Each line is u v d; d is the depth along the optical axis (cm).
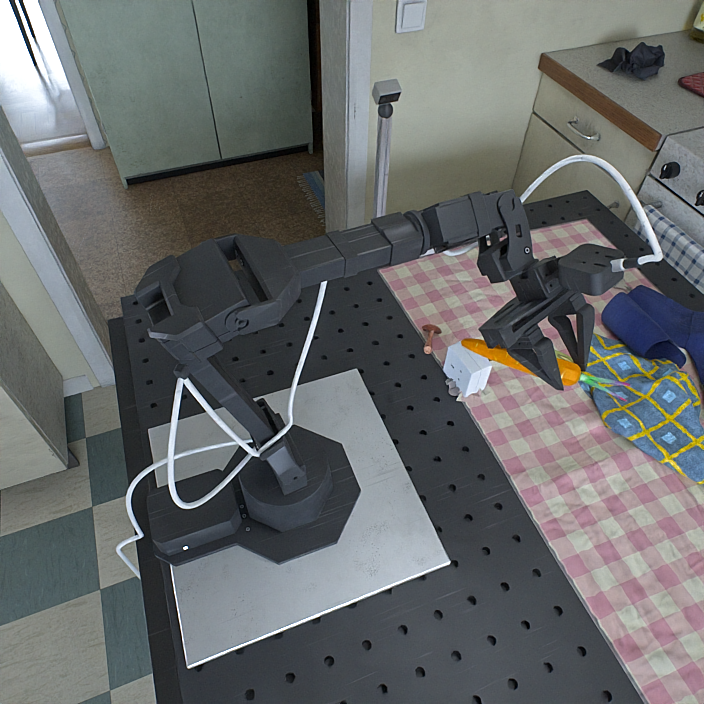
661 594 74.7
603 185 153.7
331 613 72.4
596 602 73.8
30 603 144.7
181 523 73.3
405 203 182.1
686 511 82.4
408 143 165.2
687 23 171.7
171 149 257.3
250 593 72.9
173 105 243.4
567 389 96.6
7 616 142.5
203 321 44.3
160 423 90.7
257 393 94.9
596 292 50.8
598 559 77.6
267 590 73.2
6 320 143.2
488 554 78.9
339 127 158.3
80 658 136.7
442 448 88.6
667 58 158.5
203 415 90.7
